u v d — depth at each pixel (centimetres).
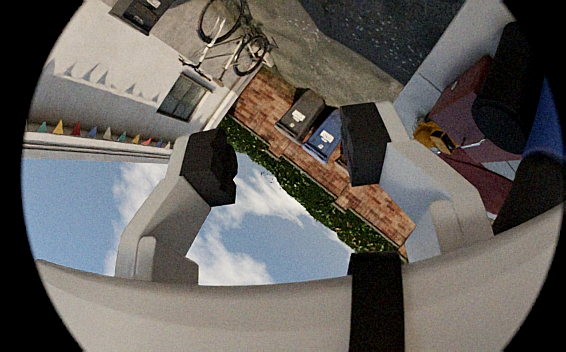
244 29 352.9
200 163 6.0
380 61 189.6
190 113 419.4
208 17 276.3
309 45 263.0
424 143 56.3
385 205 524.5
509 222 10.3
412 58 149.6
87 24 131.4
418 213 5.7
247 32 274.1
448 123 39.3
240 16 248.2
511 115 14.5
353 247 586.4
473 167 60.8
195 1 234.5
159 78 285.2
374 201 528.8
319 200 597.0
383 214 525.4
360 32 166.7
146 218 5.2
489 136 20.1
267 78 567.1
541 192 8.5
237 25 256.2
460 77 33.6
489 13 17.4
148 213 5.3
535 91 13.0
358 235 580.9
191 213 6.5
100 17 140.0
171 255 5.2
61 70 136.1
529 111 13.2
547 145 8.8
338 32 190.1
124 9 134.4
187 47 289.0
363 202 533.1
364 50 190.9
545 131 9.3
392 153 5.4
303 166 554.9
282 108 561.6
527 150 11.1
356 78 265.5
